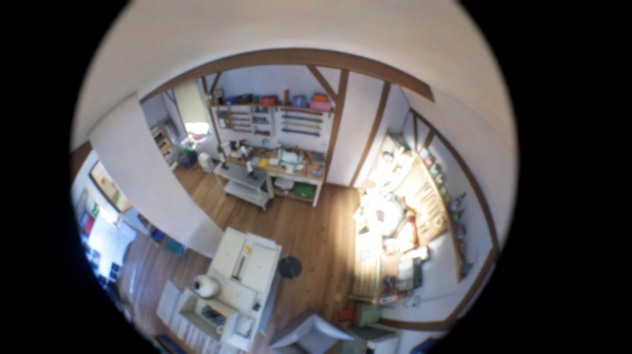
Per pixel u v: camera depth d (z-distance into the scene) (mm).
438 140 873
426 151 1001
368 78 1445
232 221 2252
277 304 1226
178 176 2966
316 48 780
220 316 595
